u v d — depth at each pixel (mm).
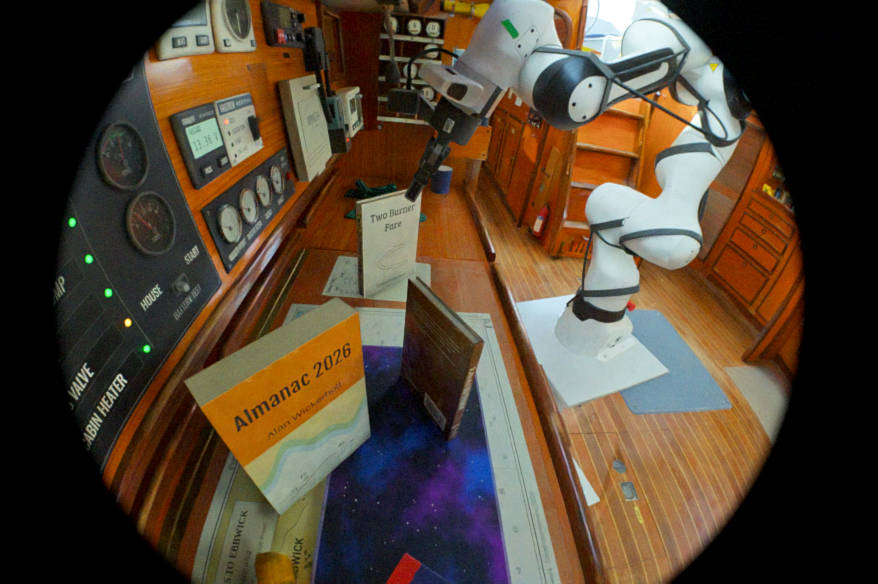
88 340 196
